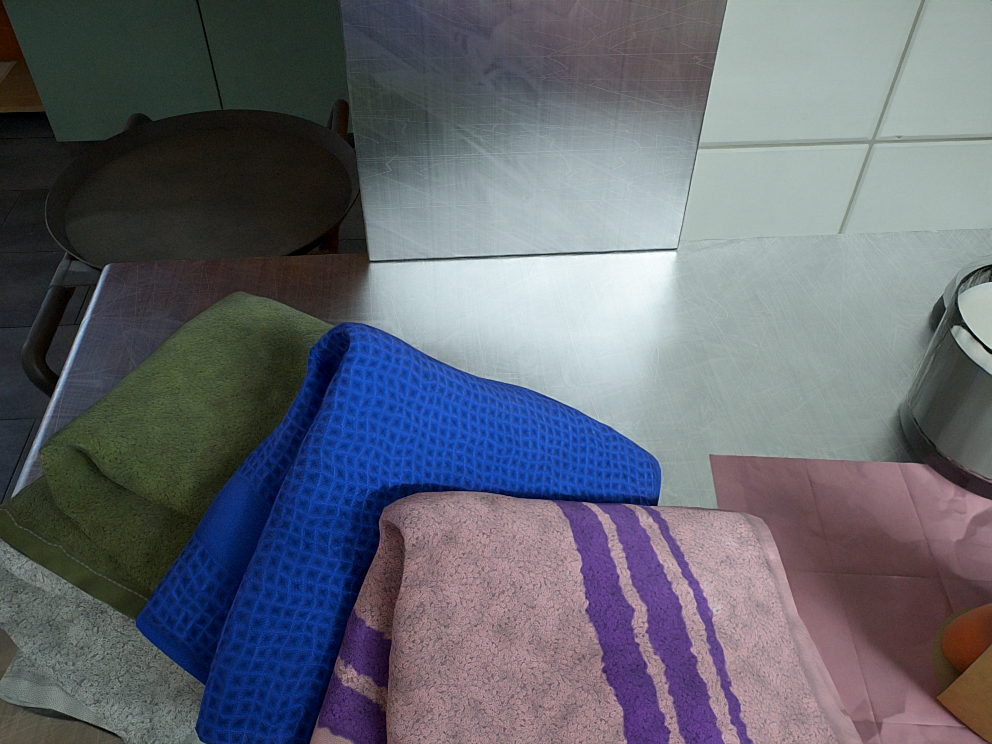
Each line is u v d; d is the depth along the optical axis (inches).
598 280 23.19
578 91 20.60
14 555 15.01
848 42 25.12
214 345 17.21
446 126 20.95
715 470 18.49
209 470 15.08
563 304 22.44
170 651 13.20
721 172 27.90
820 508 17.80
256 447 15.52
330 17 89.52
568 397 20.01
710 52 20.19
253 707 12.39
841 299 22.76
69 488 14.83
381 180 21.85
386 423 14.04
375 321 21.85
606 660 13.04
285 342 17.65
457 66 19.90
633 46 19.93
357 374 13.84
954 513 17.76
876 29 24.91
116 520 14.62
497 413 15.58
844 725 14.19
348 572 13.26
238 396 16.41
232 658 12.40
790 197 28.83
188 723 13.69
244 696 12.33
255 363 17.04
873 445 19.08
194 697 13.93
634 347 21.29
